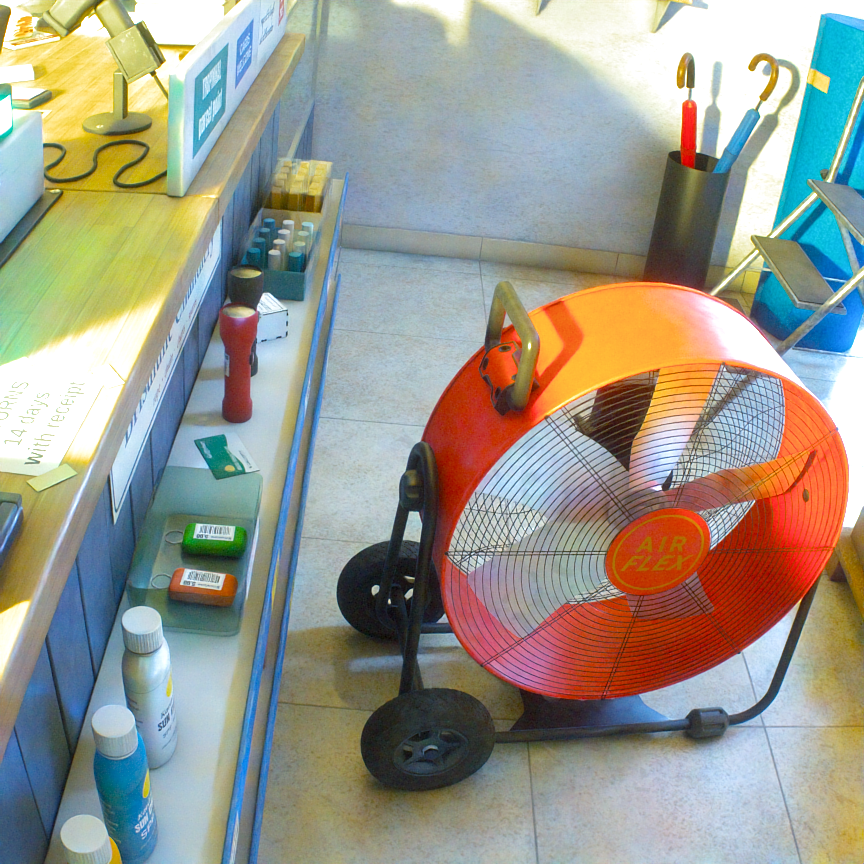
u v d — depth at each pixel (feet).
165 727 2.708
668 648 5.308
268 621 3.334
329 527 7.014
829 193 8.216
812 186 8.402
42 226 3.440
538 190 10.494
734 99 9.853
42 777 2.474
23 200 3.398
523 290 10.419
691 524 4.807
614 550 4.816
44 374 2.639
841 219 7.791
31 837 2.350
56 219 3.498
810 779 5.494
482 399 4.726
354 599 5.914
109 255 3.278
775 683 5.650
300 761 5.349
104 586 3.086
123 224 3.498
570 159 10.291
